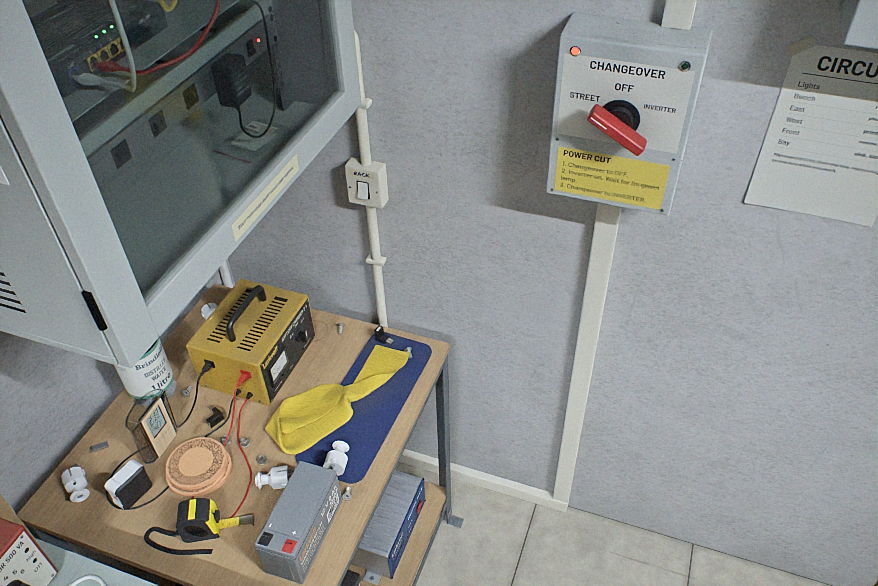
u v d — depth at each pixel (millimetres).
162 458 1309
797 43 1020
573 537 1896
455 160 1352
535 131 1255
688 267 1329
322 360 1468
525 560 1853
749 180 1179
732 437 1577
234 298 1425
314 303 1769
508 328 1594
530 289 1497
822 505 1619
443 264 1536
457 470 1999
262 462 1293
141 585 1017
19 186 657
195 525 1158
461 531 1913
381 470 1282
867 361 1329
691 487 1734
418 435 1987
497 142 1295
